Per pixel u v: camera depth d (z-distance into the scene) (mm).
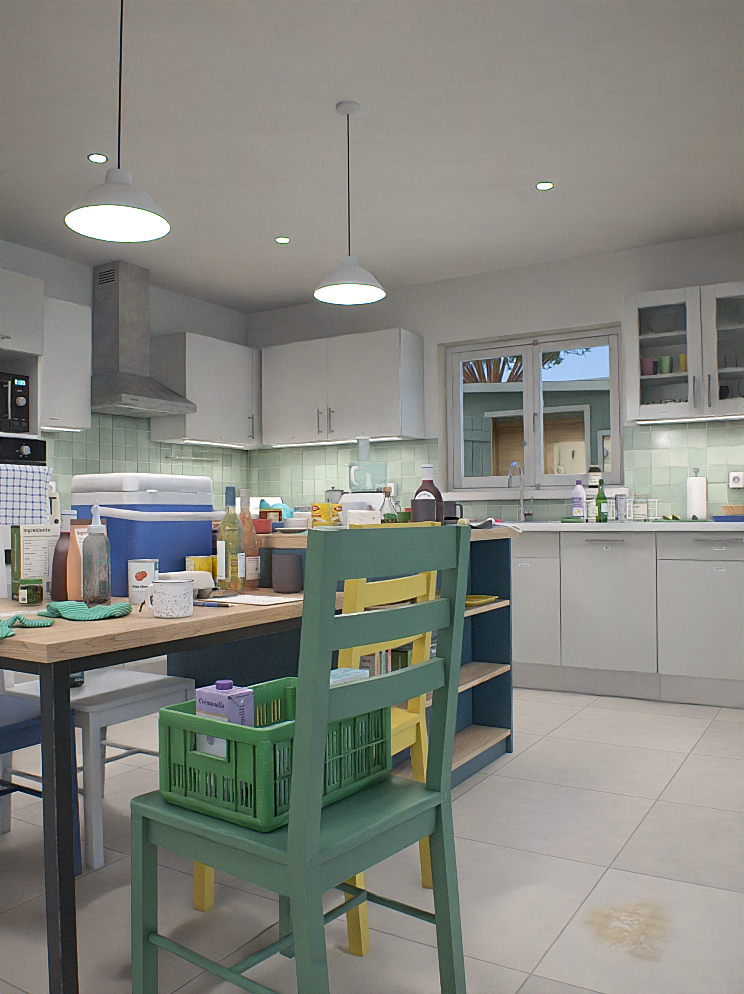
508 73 2801
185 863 2250
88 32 2508
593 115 3106
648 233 4462
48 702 1488
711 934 1811
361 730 1521
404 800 1461
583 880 2113
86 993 1610
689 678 4048
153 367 5326
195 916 1943
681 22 2481
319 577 1194
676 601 4024
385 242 4605
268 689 1684
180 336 5202
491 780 2943
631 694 4198
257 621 1909
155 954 1470
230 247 4654
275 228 4353
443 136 3289
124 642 1565
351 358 5330
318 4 2397
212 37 2559
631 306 4394
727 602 3899
